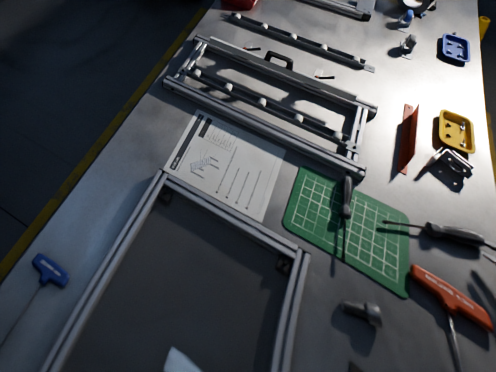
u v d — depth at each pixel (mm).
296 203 991
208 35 1450
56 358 760
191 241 922
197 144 1111
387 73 1330
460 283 891
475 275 905
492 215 996
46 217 1740
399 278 880
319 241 926
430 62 1372
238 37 1446
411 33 1483
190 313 820
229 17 1513
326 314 829
